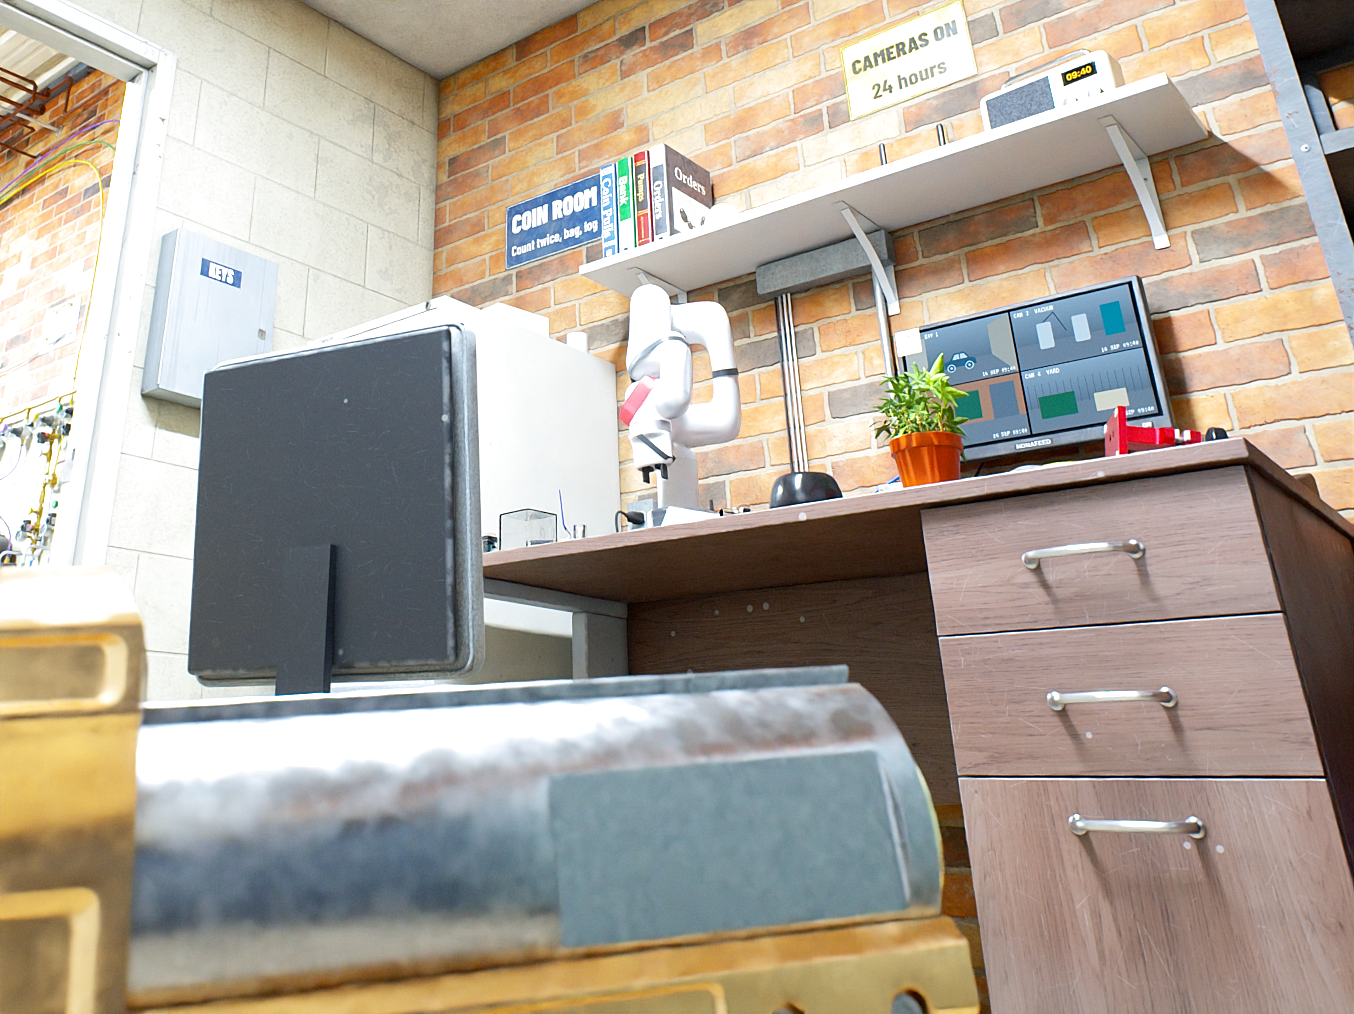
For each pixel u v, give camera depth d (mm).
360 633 1426
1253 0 1905
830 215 2550
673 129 3155
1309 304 2039
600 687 689
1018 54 2554
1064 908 1415
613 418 2951
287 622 1459
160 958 536
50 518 4465
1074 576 1523
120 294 2795
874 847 638
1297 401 2006
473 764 613
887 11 2816
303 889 558
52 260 5492
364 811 584
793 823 634
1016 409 2232
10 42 5742
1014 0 2601
